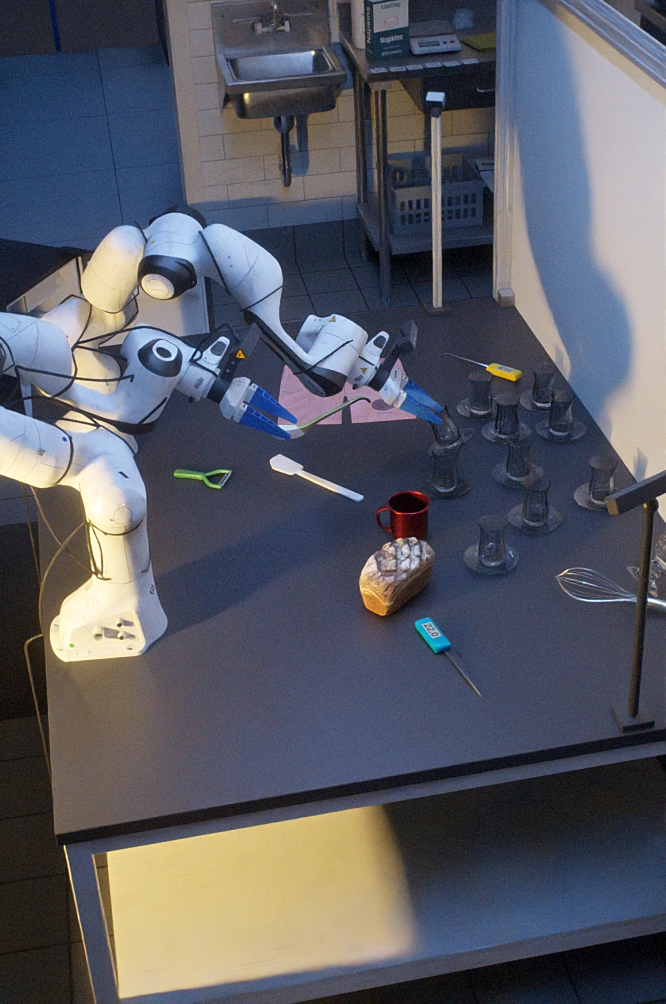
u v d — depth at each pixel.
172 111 7.681
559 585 2.942
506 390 3.608
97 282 3.094
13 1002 3.036
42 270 4.937
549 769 2.595
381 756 2.556
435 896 2.917
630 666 2.727
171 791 2.508
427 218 5.653
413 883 2.948
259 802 2.488
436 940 2.827
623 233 3.110
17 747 3.678
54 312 3.191
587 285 3.383
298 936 2.849
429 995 3.005
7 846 3.400
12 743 3.691
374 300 5.706
